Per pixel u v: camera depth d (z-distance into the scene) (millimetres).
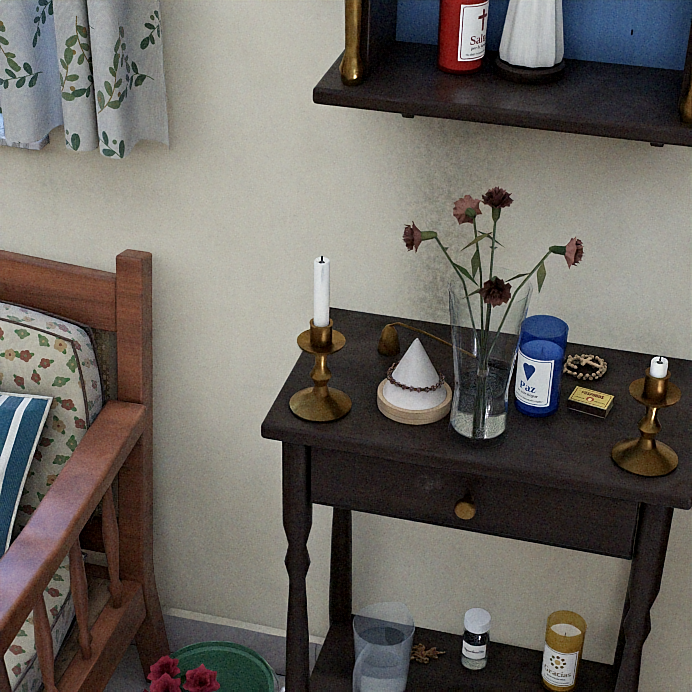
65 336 2077
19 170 2132
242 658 2334
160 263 2152
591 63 1799
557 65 1783
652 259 1936
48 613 2103
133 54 1918
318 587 2409
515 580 2289
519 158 1911
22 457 2050
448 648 2295
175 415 2297
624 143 1861
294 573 1968
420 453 1777
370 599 2393
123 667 2546
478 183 1946
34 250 2201
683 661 2284
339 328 2035
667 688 2322
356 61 1699
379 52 1775
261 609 2471
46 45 1953
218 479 2344
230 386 2238
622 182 1890
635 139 1634
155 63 1921
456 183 1954
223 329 2184
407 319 2061
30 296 2139
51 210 2154
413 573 2338
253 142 2004
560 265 1977
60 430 2107
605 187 1900
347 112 1942
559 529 1808
